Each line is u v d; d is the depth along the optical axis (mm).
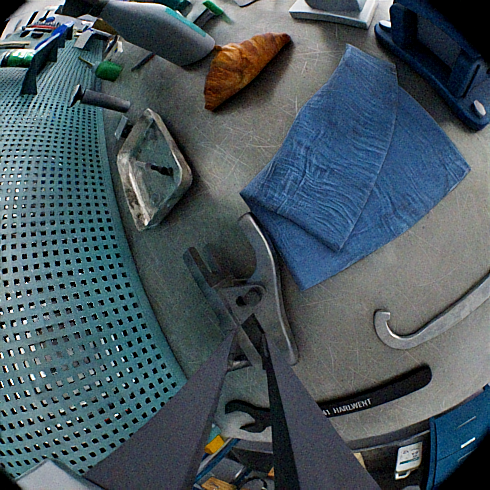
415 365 119
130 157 340
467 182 79
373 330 152
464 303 85
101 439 155
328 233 171
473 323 76
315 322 188
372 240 149
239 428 267
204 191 255
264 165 204
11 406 82
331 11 91
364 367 155
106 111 466
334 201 165
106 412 192
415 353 121
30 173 251
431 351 109
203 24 218
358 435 146
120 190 394
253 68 166
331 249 173
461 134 69
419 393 108
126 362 266
